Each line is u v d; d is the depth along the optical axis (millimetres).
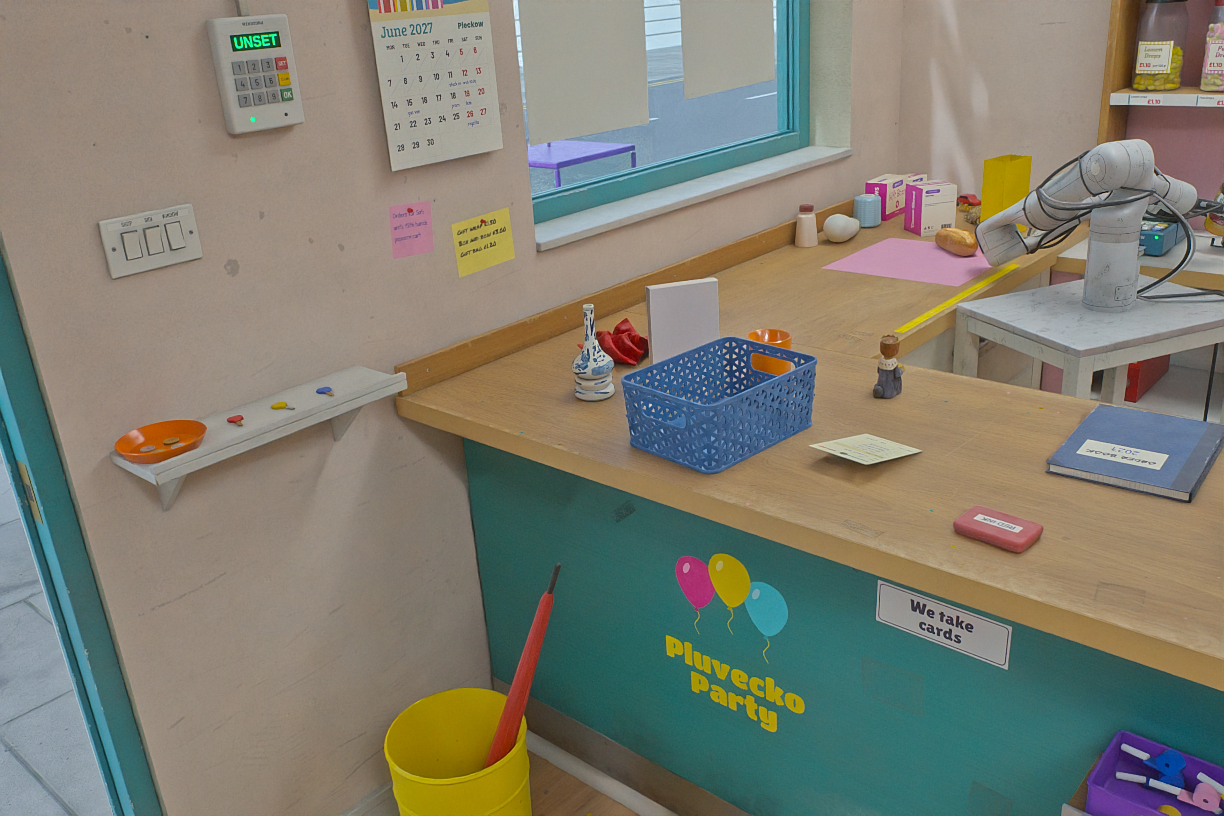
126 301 1589
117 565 1662
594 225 2324
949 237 2665
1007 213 2331
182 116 1597
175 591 1747
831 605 1625
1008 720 1476
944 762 1576
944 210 2851
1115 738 1341
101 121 1511
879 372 1816
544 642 2175
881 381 1813
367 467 1995
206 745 1851
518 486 2062
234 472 1785
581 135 2480
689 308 1896
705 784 1973
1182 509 1394
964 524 1362
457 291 2075
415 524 2114
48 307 1507
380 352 1964
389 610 2108
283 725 1968
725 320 2287
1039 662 1413
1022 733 1468
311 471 1901
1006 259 2411
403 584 2123
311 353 1852
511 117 2089
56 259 1502
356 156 1840
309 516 1918
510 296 2185
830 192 3061
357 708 2097
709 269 2626
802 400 1688
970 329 2202
